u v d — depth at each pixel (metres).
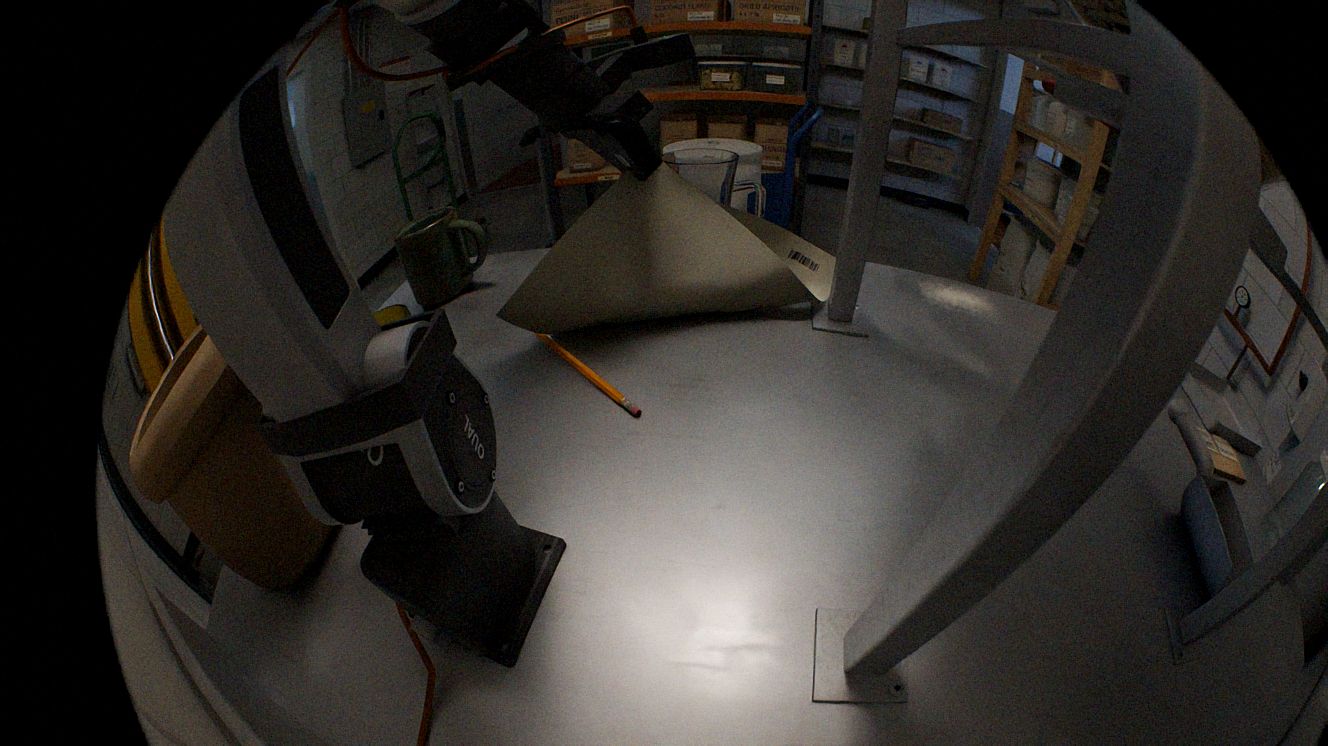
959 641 0.250
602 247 0.349
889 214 2.919
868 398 0.367
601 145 0.290
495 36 0.144
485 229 2.413
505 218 2.836
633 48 0.214
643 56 0.218
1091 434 0.072
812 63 1.226
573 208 2.836
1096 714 0.212
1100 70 0.629
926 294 0.480
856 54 2.143
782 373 0.380
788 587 0.271
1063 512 0.095
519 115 3.546
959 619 0.259
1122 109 0.088
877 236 2.608
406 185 2.417
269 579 0.209
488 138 3.223
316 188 1.474
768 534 0.292
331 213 1.734
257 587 0.232
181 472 0.100
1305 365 0.334
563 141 2.945
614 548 0.282
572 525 0.290
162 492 0.086
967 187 2.956
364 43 0.853
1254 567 0.153
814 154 3.005
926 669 0.241
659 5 1.009
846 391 0.370
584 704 0.226
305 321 0.080
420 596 0.171
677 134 1.643
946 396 0.375
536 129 1.616
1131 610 0.255
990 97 2.139
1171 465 0.350
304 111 0.862
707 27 1.105
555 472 0.314
